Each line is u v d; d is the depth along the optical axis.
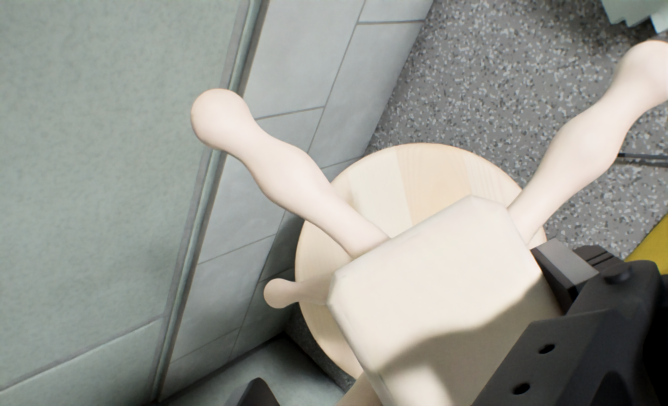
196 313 0.593
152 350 0.593
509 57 0.504
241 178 0.490
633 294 0.091
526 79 0.502
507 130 0.527
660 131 0.454
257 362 0.773
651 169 0.467
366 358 0.125
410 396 0.124
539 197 0.147
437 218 0.124
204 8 0.353
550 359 0.075
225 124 0.150
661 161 0.460
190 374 0.684
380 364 0.124
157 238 0.473
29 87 0.304
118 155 0.381
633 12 0.422
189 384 0.702
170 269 0.517
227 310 0.642
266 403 0.153
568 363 0.072
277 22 0.396
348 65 0.495
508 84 0.512
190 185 0.458
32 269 0.393
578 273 0.112
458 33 0.524
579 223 0.517
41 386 0.492
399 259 0.122
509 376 0.076
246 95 0.423
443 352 0.123
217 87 0.407
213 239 0.522
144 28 0.331
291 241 0.644
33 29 0.285
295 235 0.641
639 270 0.098
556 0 0.466
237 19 0.382
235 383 0.737
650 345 0.097
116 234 0.432
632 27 0.441
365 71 0.521
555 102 0.494
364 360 0.126
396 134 0.599
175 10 0.338
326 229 0.153
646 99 0.143
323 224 0.152
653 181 0.469
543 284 0.122
